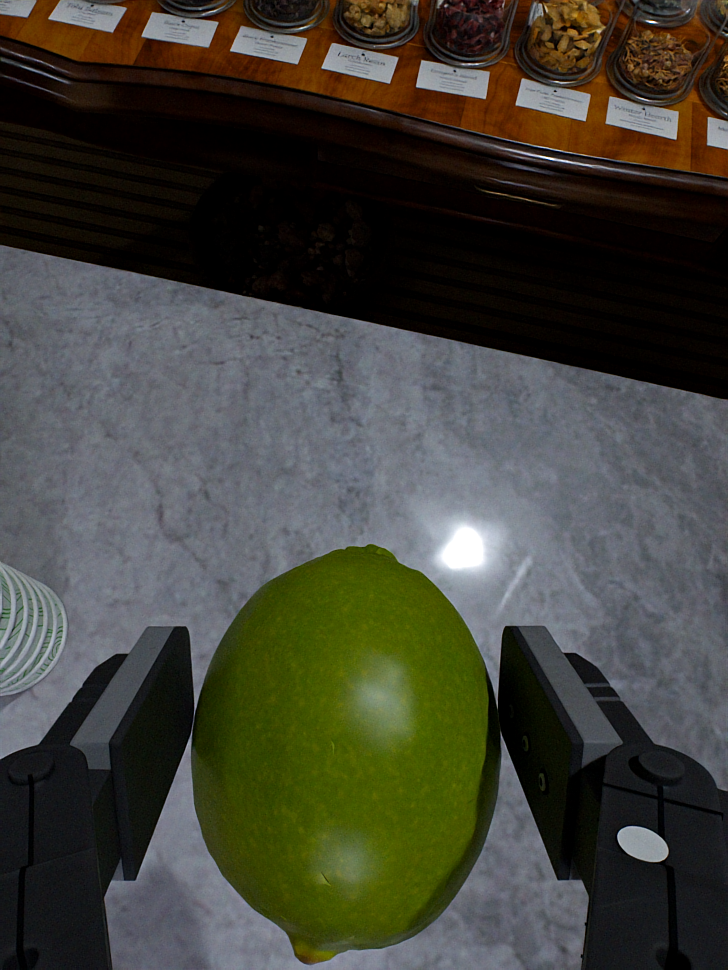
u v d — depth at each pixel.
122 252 1.515
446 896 0.101
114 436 0.495
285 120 0.680
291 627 0.108
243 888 0.103
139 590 0.454
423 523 0.480
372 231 1.519
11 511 0.471
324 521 0.478
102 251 1.514
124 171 1.603
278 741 0.098
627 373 1.450
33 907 0.052
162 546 0.466
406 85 0.676
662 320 1.505
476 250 1.556
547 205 0.736
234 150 0.812
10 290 0.539
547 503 0.489
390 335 0.537
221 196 1.525
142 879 0.392
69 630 0.443
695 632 0.459
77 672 0.433
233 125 0.689
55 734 0.091
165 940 0.381
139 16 0.700
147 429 0.498
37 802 0.071
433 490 0.490
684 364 1.464
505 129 0.659
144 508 0.476
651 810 0.069
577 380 0.528
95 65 0.674
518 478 0.496
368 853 0.093
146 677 0.098
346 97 0.667
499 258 1.550
